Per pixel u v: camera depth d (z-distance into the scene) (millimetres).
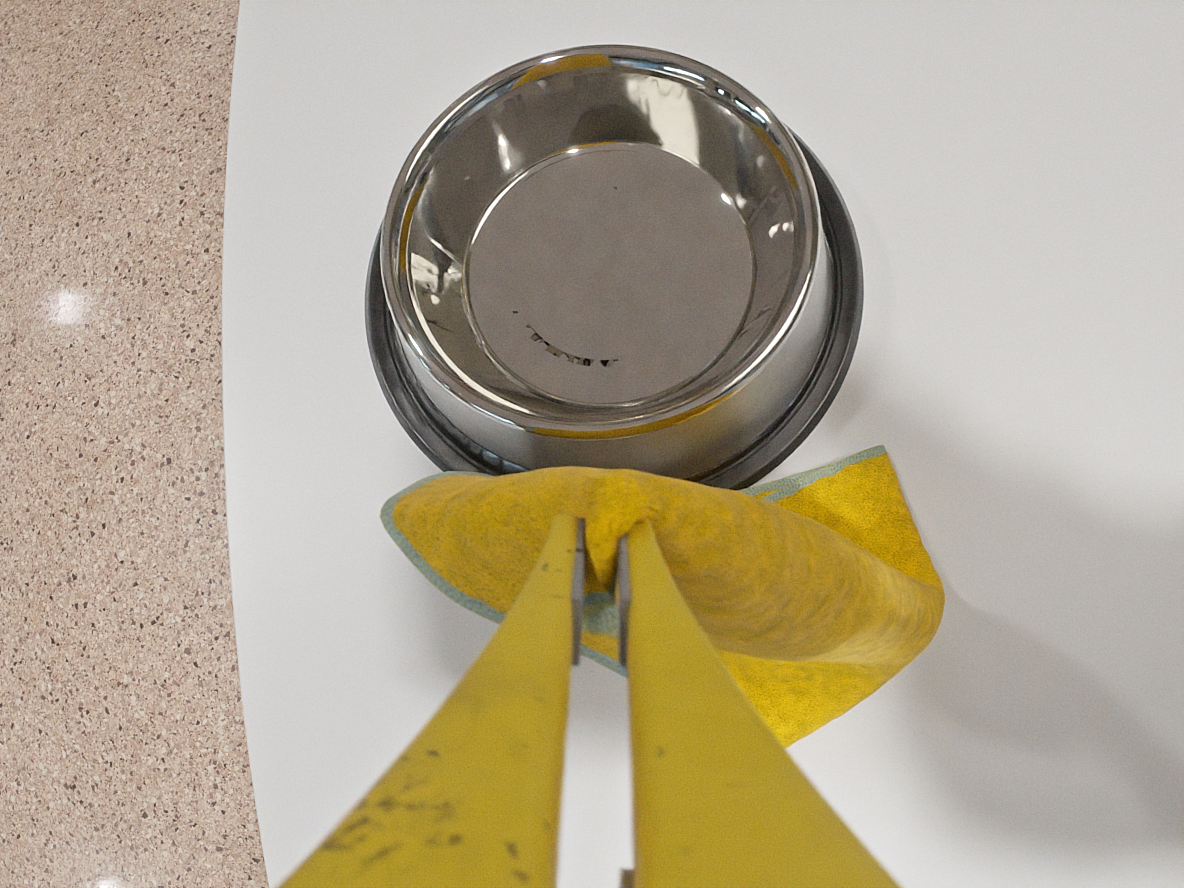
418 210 412
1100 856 352
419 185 410
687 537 154
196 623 1169
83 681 1168
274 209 480
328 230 472
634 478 138
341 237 470
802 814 71
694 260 438
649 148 452
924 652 387
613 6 487
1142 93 440
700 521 154
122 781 1127
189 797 1112
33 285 1343
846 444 414
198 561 1190
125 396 1265
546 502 153
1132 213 424
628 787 389
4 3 1554
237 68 511
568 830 387
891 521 395
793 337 376
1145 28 450
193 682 1150
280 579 430
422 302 402
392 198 403
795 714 381
